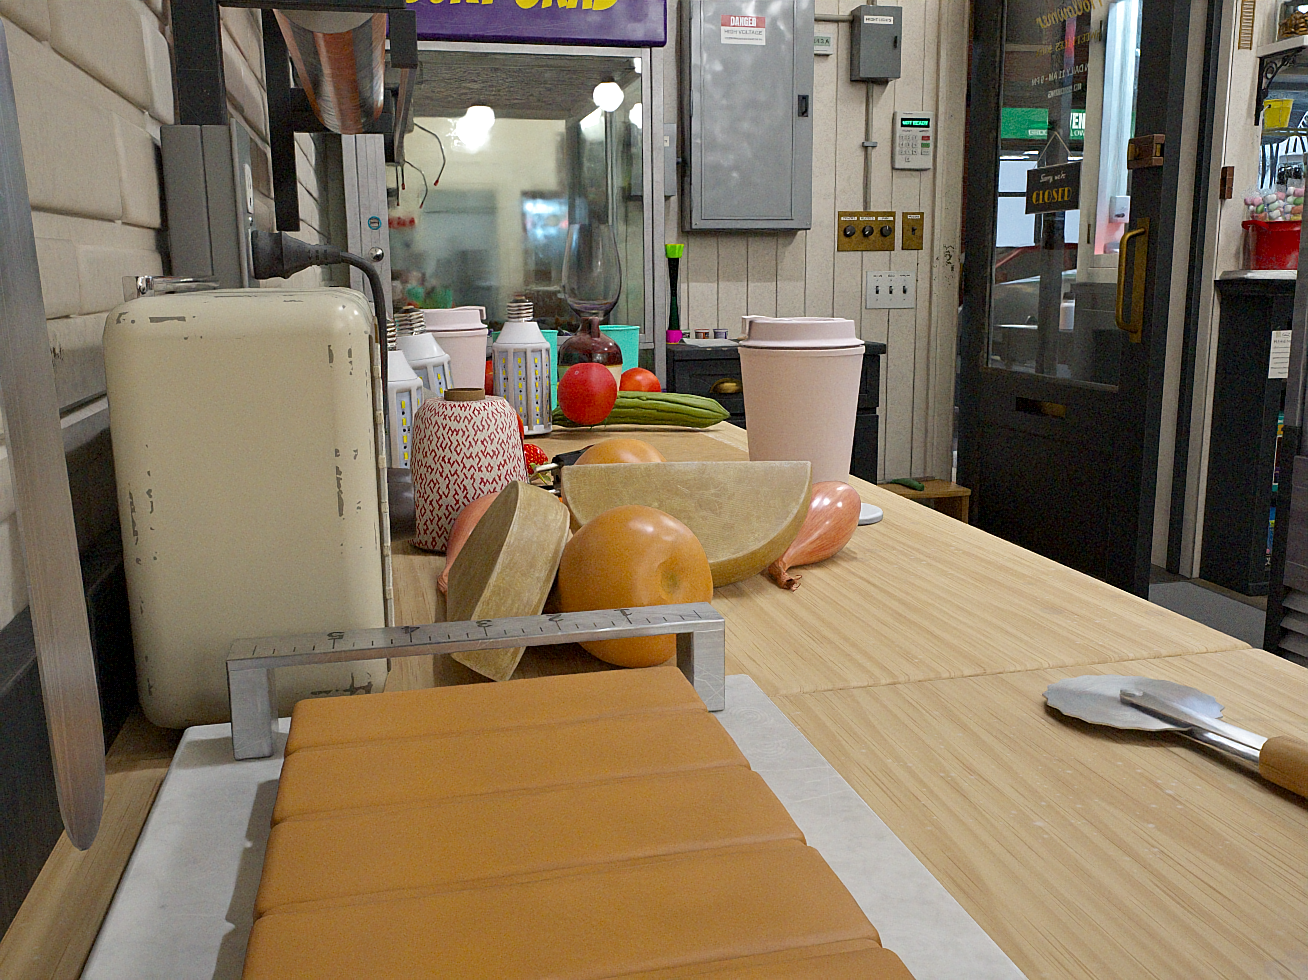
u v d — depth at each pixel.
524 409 1.150
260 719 0.355
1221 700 0.444
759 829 0.257
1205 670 0.477
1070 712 0.420
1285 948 0.283
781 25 3.233
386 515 0.466
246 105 1.196
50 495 0.225
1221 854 0.328
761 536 0.592
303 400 0.390
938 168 3.515
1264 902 0.303
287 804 0.272
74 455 0.449
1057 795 0.366
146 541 0.387
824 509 0.649
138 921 0.268
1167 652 0.501
